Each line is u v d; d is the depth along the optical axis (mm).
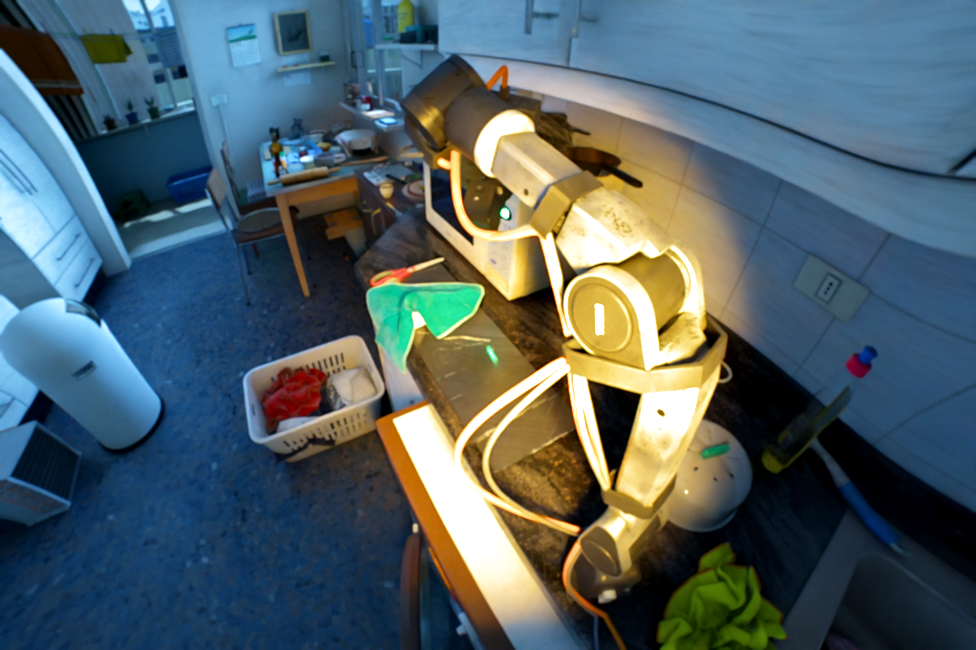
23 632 888
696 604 380
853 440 499
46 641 872
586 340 250
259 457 1471
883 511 453
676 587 412
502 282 863
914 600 390
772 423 611
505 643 410
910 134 193
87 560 1032
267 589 1071
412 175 1682
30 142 1809
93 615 918
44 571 997
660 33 339
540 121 763
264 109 2563
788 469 532
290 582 1101
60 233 1921
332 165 2008
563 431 609
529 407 647
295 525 1264
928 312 385
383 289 886
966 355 366
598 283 222
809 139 265
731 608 361
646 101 413
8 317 1381
